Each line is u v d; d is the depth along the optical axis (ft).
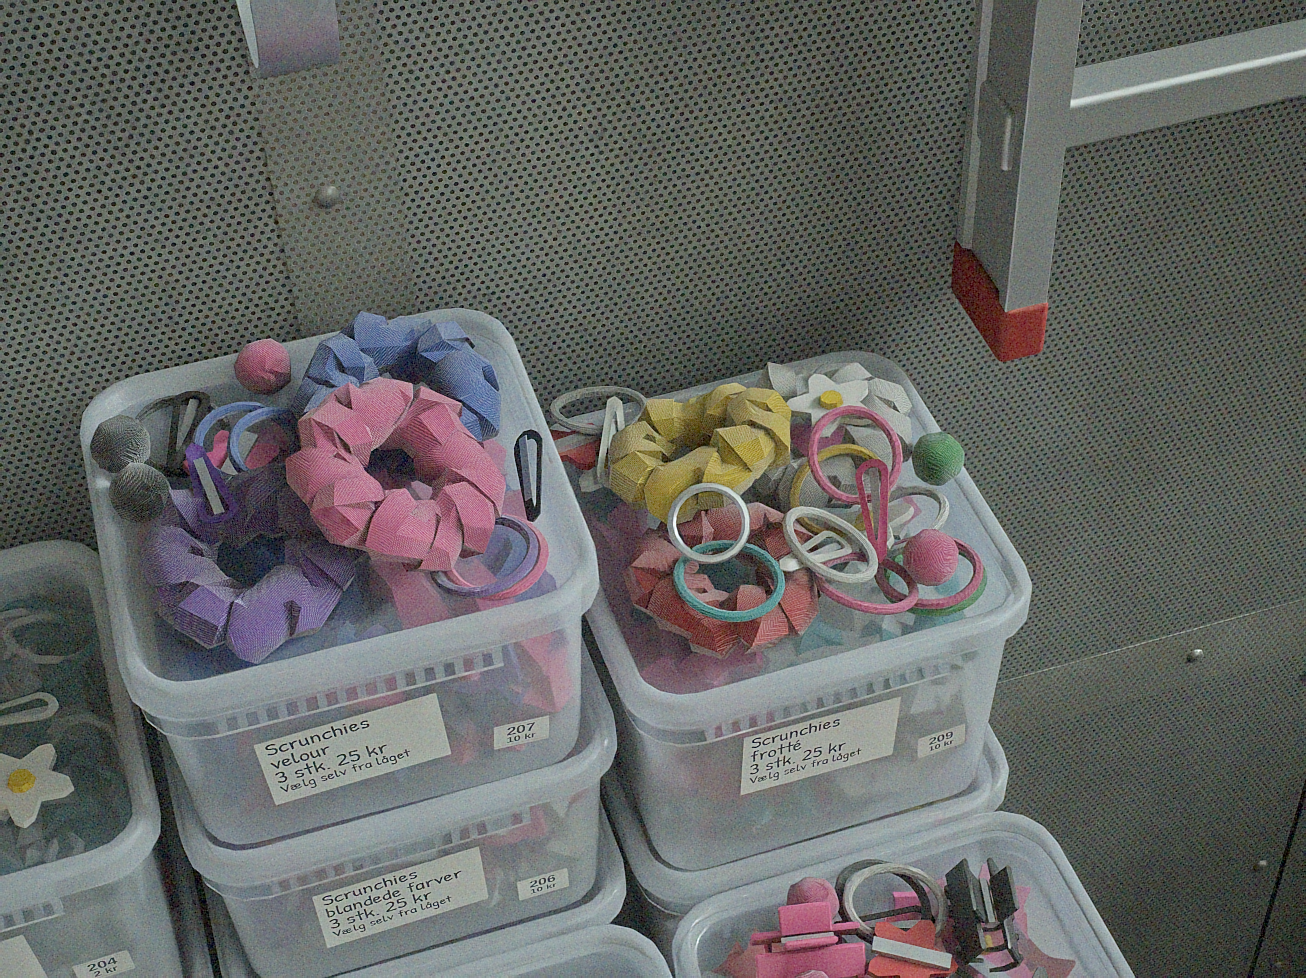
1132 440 4.123
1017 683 4.545
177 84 2.972
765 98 3.300
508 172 3.245
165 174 3.064
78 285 3.146
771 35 3.223
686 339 3.589
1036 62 3.102
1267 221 3.826
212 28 2.931
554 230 3.347
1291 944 5.746
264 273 3.233
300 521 2.859
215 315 3.258
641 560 3.156
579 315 3.481
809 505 3.311
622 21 3.126
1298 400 4.195
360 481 2.761
